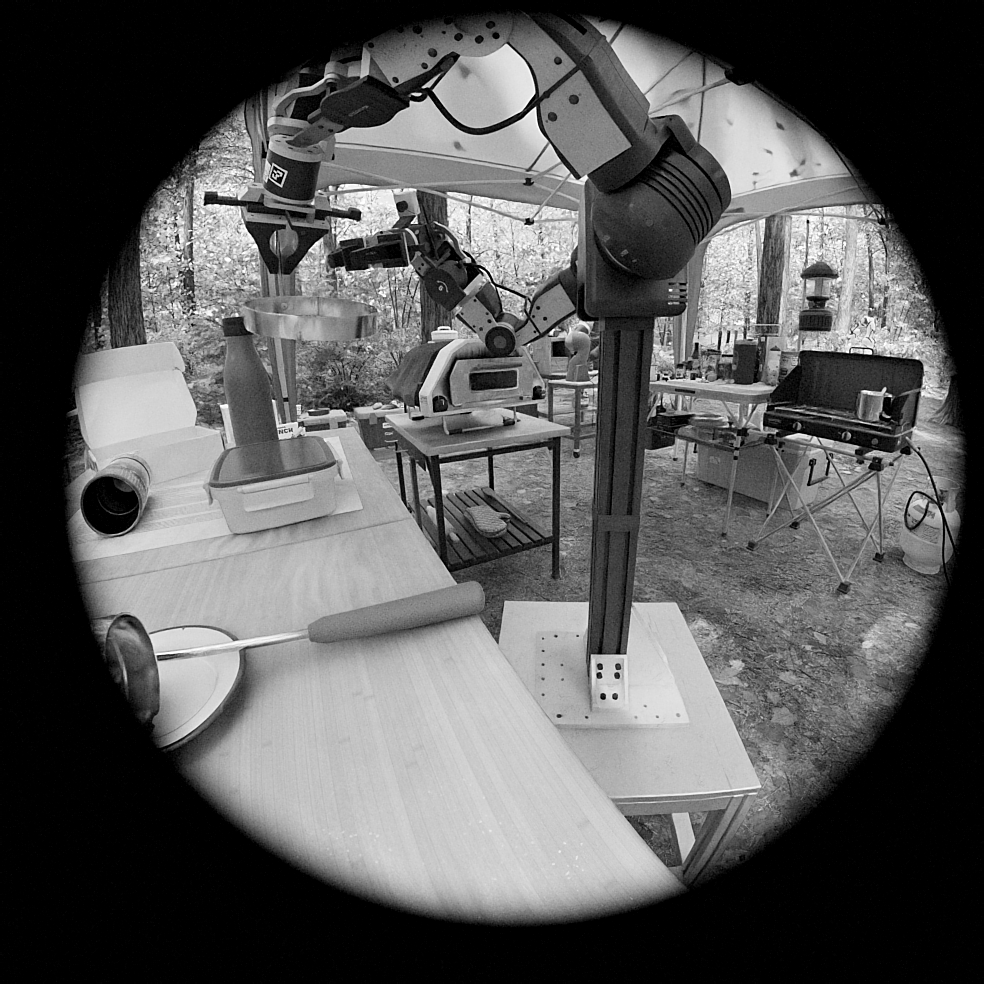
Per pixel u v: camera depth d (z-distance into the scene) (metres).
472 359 1.403
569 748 0.190
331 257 0.513
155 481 0.602
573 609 0.889
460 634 0.275
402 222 0.605
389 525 0.447
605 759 0.545
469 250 26.846
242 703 0.211
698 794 0.482
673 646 0.763
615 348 0.511
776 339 2.142
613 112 0.252
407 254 0.550
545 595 1.717
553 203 2.453
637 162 0.286
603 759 0.545
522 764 0.182
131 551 0.381
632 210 0.306
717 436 2.280
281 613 0.296
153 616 0.281
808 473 2.390
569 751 0.189
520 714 0.211
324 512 0.468
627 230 0.317
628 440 0.537
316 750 0.187
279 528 0.443
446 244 0.684
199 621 0.281
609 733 0.587
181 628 0.252
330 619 0.253
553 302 0.660
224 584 0.331
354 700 0.219
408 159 1.996
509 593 1.740
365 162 1.907
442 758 0.186
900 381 1.551
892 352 11.803
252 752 0.181
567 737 0.584
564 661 0.727
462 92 1.628
